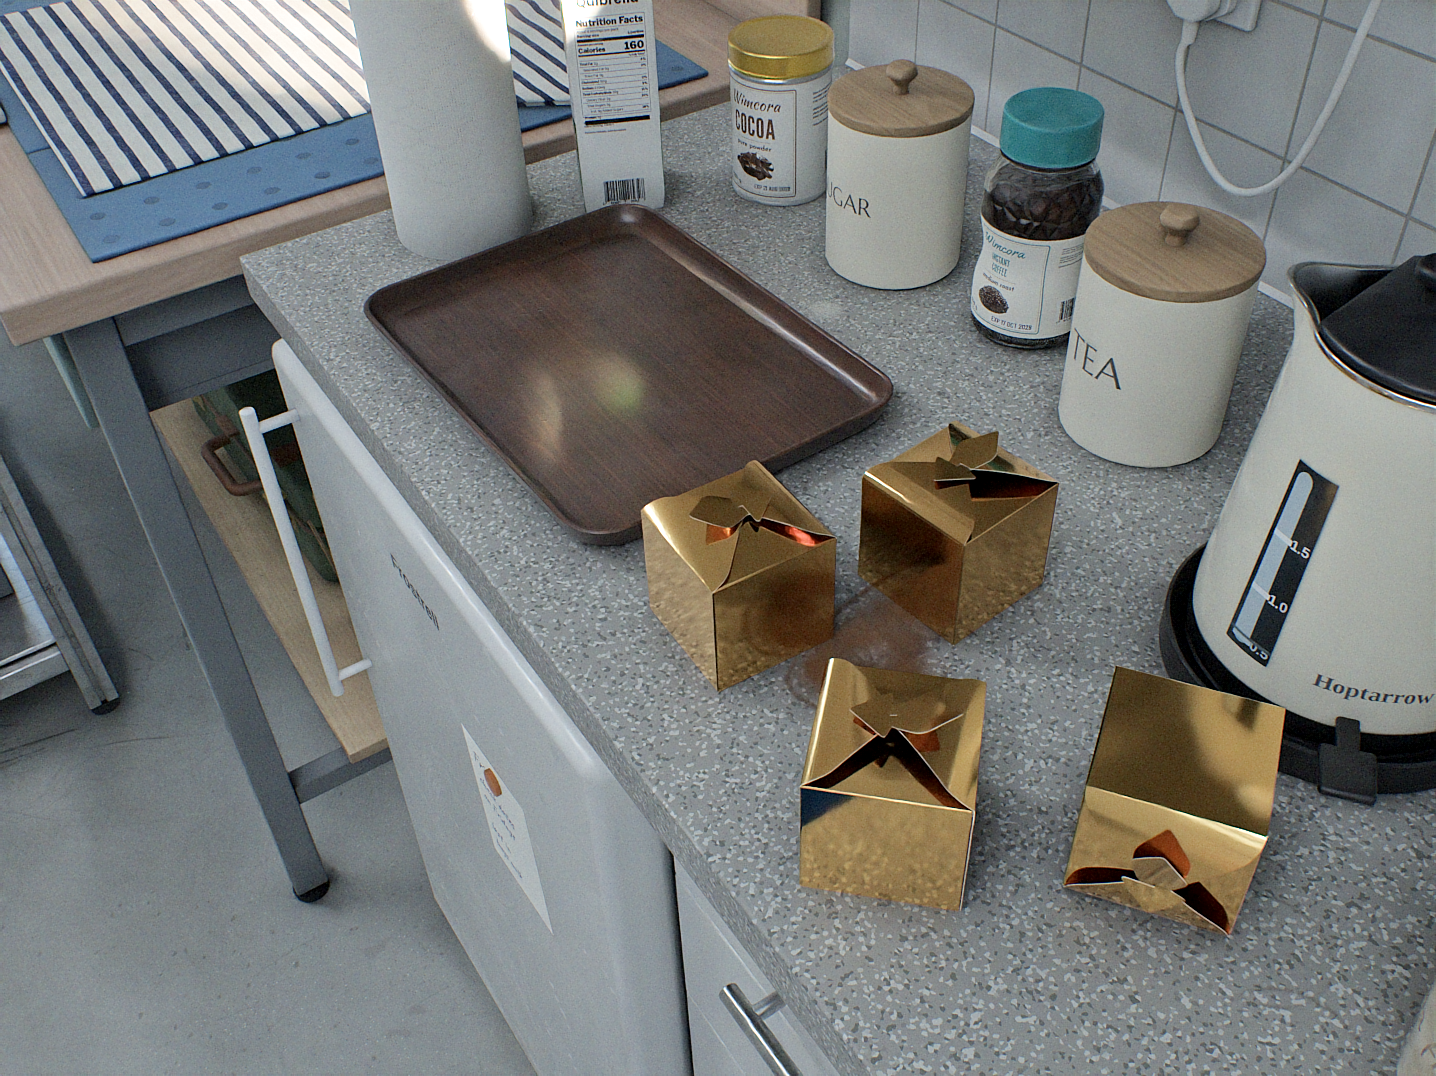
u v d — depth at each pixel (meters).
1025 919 0.640
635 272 1.066
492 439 0.911
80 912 1.720
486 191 1.068
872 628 0.781
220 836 1.799
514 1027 1.499
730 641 0.728
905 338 0.996
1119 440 0.868
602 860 0.850
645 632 0.785
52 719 1.960
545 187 1.183
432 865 1.555
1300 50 0.923
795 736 0.725
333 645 1.747
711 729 0.730
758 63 1.068
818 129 1.114
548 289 1.052
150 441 1.250
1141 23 1.028
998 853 0.667
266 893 1.732
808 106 1.094
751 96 1.091
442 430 0.932
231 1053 1.574
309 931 1.689
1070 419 0.894
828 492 0.871
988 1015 0.605
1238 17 0.944
